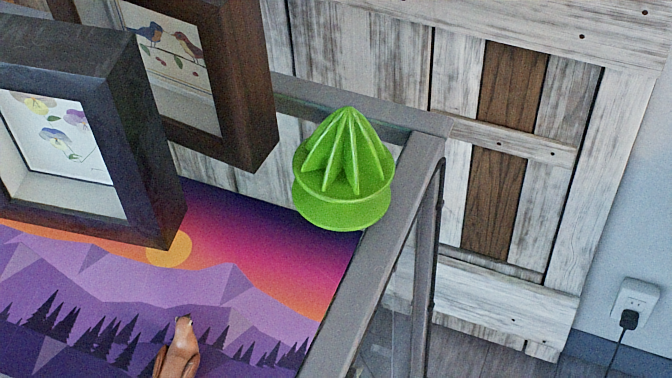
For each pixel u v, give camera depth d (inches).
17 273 29.27
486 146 56.39
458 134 56.55
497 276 66.48
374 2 49.14
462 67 52.35
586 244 60.10
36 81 23.82
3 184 29.15
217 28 26.28
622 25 43.84
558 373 74.39
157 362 25.88
